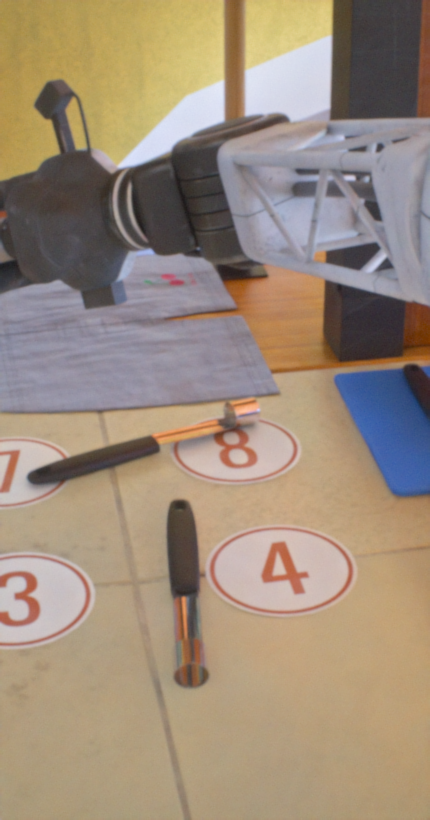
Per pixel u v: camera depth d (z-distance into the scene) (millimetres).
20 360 1092
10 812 634
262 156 639
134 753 676
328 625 776
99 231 828
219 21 2387
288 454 956
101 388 1046
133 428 992
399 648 755
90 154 844
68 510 890
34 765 666
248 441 973
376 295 1064
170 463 946
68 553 844
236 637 766
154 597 802
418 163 485
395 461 937
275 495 907
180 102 2266
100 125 2449
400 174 493
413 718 700
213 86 2259
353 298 1061
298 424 997
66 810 637
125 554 844
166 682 729
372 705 710
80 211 823
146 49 2388
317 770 664
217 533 865
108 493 909
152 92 2436
